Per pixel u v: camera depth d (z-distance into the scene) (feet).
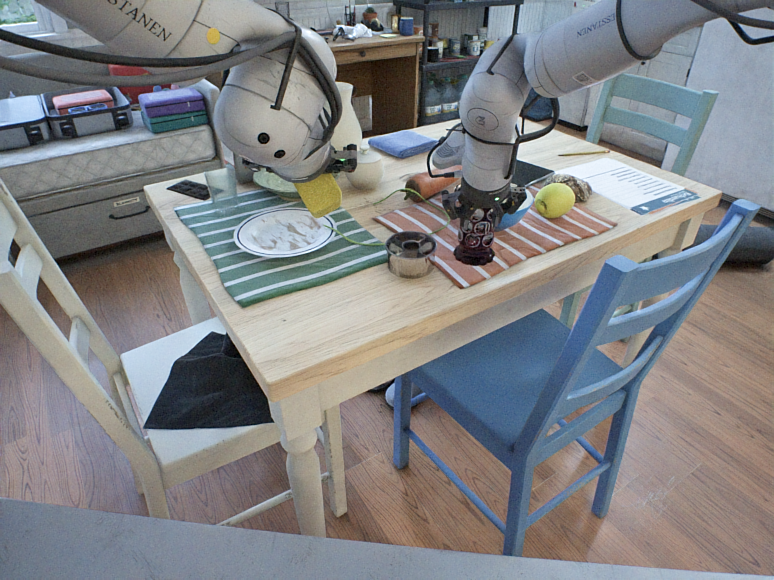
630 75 5.387
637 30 1.364
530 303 3.495
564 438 3.470
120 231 7.745
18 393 5.562
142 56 0.946
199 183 4.110
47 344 2.354
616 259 2.224
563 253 3.278
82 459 4.875
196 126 7.765
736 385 5.745
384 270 3.098
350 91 4.080
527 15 14.045
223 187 4.078
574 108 12.953
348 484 4.701
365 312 2.759
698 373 5.906
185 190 3.984
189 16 0.919
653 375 5.879
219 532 1.867
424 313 2.755
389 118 12.089
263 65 1.128
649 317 2.593
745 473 4.788
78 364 2.497
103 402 2.670
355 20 10.833
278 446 5.042
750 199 9.024
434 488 4.673
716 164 9.335
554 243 3.352
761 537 4.260
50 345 2.364
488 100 1.820
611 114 5.633
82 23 0.866
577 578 1.738
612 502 4.553
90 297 7.050
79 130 7.253
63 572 1.731
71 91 8.297
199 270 3.085
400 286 2.961
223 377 3.664
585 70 1.559
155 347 4.000
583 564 1.778
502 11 13.515
